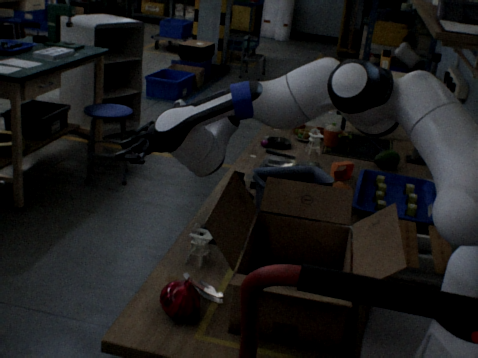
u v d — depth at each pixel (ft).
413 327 4.143
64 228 10.587
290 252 4.683
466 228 3.092
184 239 5.012
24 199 11.518
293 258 4.696
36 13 29.420
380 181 6.541
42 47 12.742
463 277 3.409
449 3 6.140
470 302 2.146
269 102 4.052
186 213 11.684
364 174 6.753
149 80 19.572
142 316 3.944
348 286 2.203
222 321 3.984
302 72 4.033
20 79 10.141
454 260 3.511
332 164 6.660
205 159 4.346
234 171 4.504
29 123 12.702
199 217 5.439
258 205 5.435
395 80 3.708
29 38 13.560
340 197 4.708
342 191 4.746
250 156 7.155
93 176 12.938
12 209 11.069
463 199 3.105
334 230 4.558
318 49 33.271
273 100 4.050
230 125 4.448
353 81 3.612
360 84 3.602
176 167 13.961
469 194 3.107
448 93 3.585
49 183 12.348
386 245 3.891
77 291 8.804
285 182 4.801
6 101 17.551
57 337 7.778
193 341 3.754
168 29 27.535
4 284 8.777
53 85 11.396
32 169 12.951
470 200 3.088
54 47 12.363
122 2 36.733
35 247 9.866
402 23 17.668
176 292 3.869
